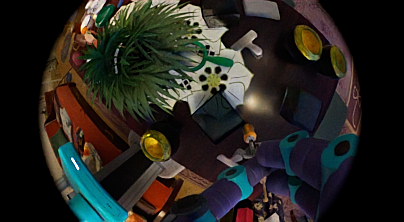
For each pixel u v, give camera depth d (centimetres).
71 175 20.1
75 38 41.4
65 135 96.1
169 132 29.5
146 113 28.9
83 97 126.0
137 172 69.3
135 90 25.7
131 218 57.9
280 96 30.1
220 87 33.1
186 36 31.7
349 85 58.2
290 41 19.3
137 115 40.4
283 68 28.3
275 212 63.5
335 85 23.9
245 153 22.8
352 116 61.7
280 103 30.5
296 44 17.9
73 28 33.2
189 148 38.8
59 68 149.6
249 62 30.1
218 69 32.2
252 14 25.3
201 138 37.3
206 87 33.9
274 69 29.0
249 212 65.6
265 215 64.8
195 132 37.2
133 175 65.6
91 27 37.5
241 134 34.6
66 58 133.7
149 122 39.9
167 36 23.4
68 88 109.4
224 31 29.4
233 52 30.3
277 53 27.7
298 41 17.1
